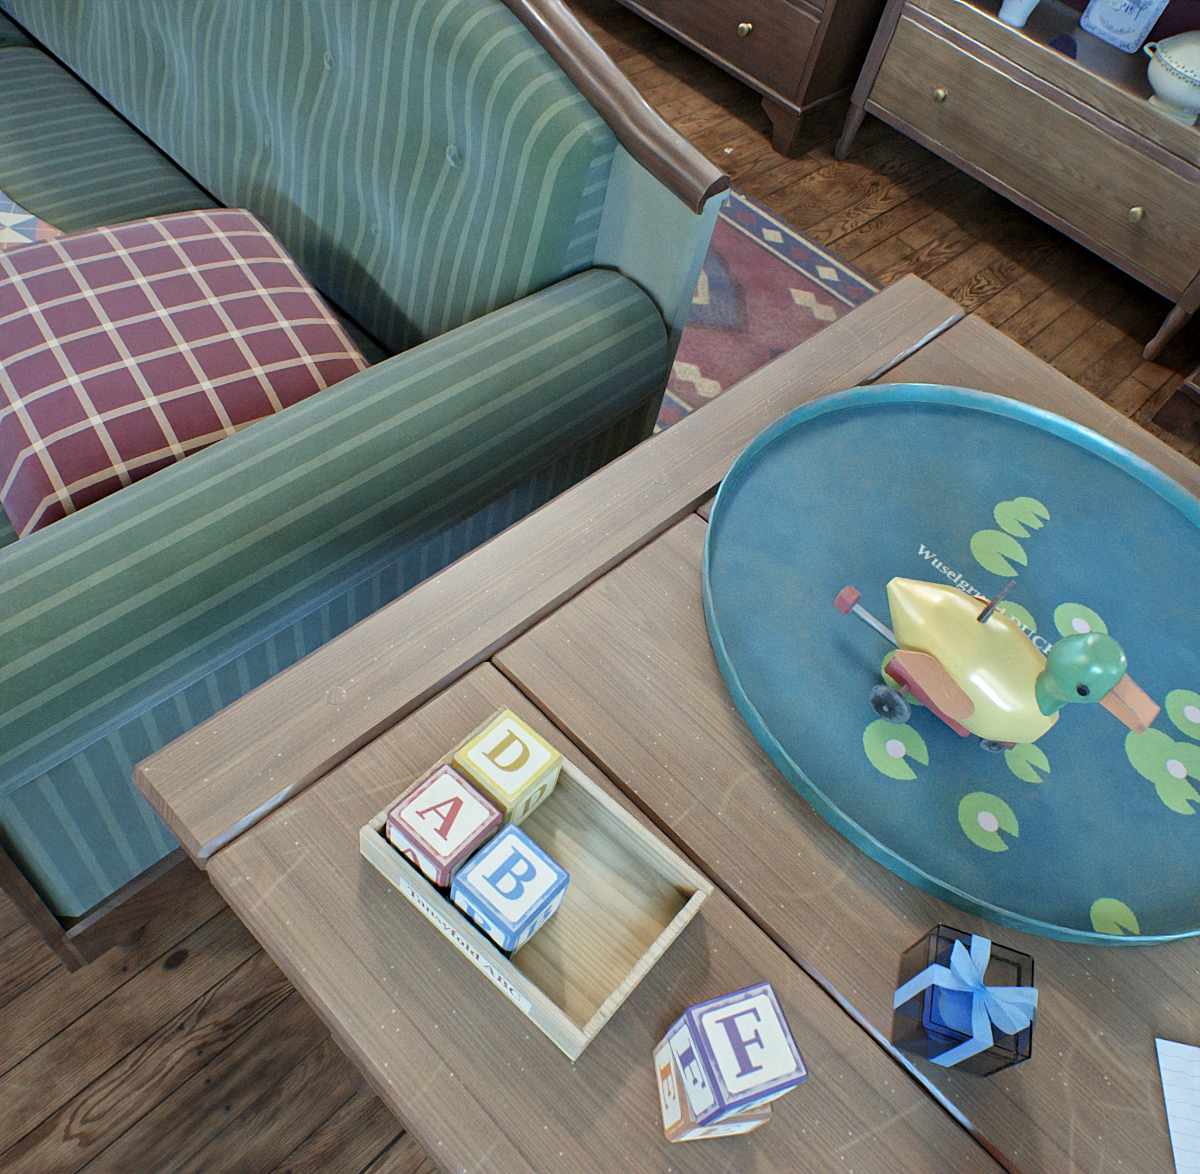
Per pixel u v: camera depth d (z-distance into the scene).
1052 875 0.599
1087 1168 0.511
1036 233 2.505
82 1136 1.082
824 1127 0.500
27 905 0.865
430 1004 0.501
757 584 0.690
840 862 0.585
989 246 2.432
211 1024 1.166
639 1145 0.481
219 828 0.534
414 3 0.965
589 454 1.088
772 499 0.739
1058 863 0.605
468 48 0.949
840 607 0.665
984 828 0.610
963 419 0.831
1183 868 0.618
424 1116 0.473
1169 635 0.729
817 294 2.189
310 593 0.813
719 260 2.199
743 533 0.715
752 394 0.809
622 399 1.001
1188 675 0.710
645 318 0.998
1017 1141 0.512
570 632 0.646
